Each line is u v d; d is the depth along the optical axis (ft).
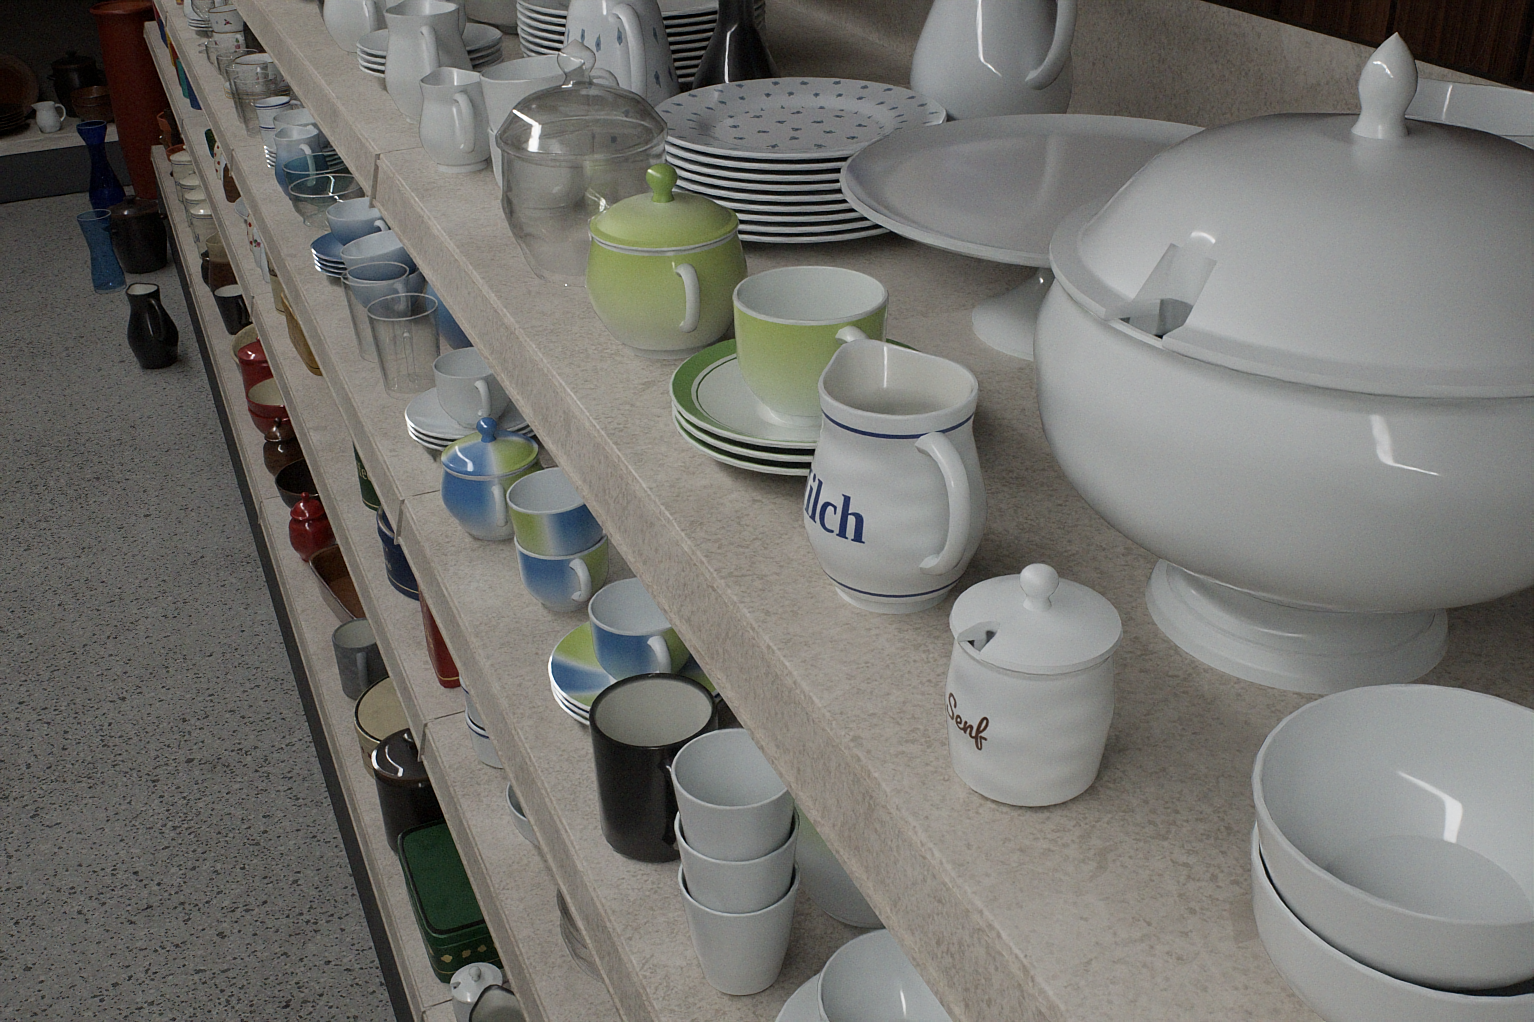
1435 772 1.490
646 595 3.701
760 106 3.648
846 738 1.848
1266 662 1.925
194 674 8.635
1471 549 1.598
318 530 8.311
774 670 2.000
